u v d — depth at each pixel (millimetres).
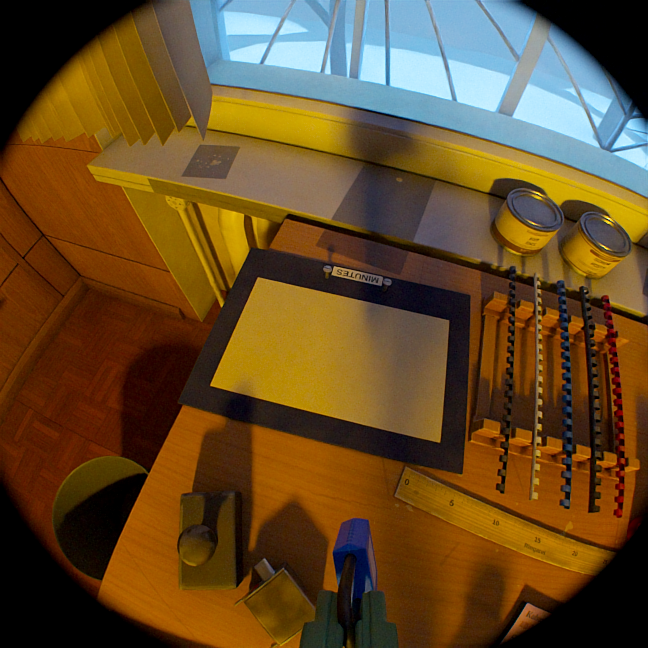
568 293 467
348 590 130
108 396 1035
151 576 261
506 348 401
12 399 983
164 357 1118
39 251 982
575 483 322
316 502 306
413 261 463
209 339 382
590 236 436
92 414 1000
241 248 744
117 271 1041
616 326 429
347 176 551
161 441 978
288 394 354
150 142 581
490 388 365
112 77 287
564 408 334
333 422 342
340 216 501
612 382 354
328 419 344
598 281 469
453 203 532
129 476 823
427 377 373
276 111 540
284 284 427
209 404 344
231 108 556
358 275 441
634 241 521
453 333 405
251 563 275
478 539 294
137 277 1031
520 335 412
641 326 432
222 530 263
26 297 979
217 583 241
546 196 469
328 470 321
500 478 324
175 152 566
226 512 270
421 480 318
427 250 488
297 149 583
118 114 331
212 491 304
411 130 512
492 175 522
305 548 285
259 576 270
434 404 358
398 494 310
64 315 1146
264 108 542
